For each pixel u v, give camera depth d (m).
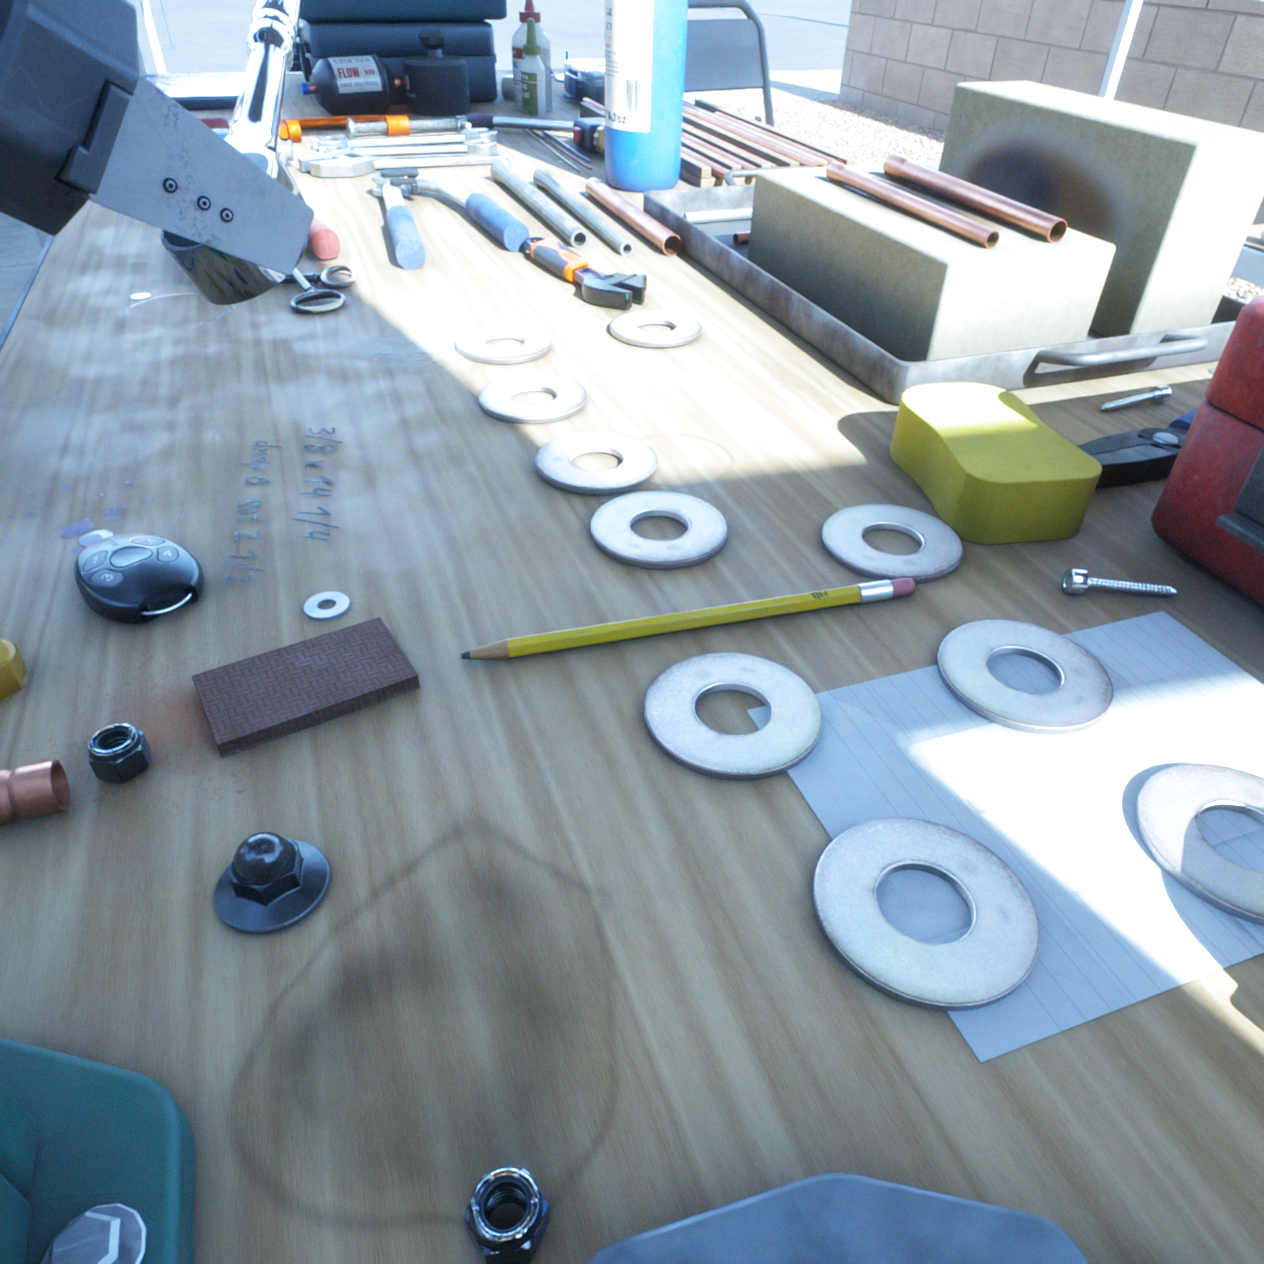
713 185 0.892
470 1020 0.217
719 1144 0.196
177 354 0.533
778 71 7.377
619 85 0.820
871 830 0.260
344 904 0.241
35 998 0.218
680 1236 0.159
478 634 0.333
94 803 0.266
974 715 0.304
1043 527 0.387
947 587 0.363
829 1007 0.221
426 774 0.278
